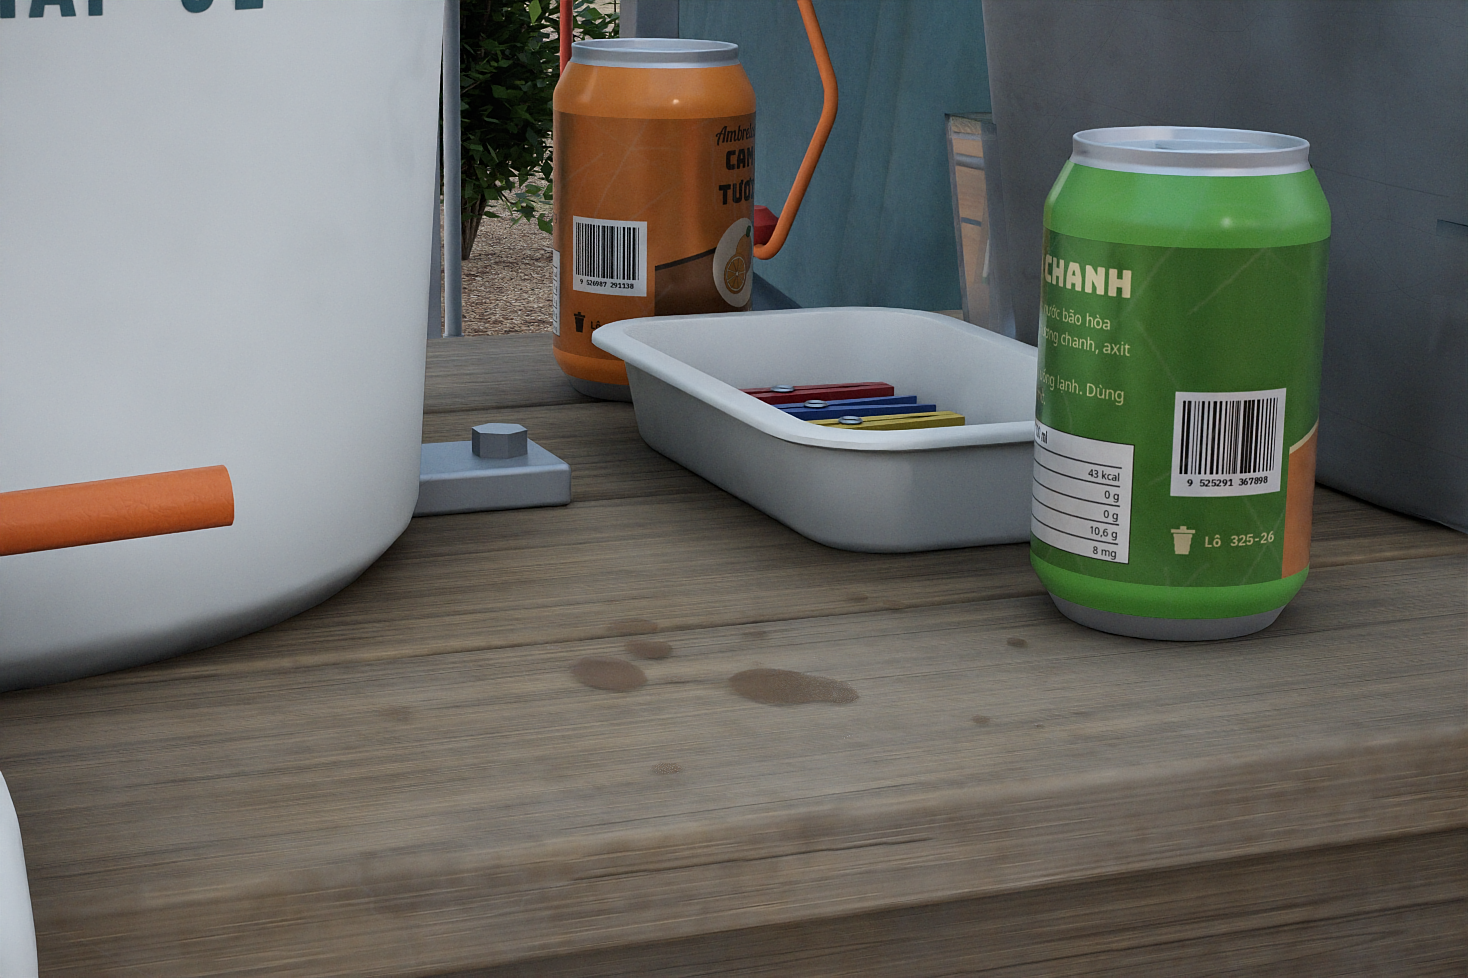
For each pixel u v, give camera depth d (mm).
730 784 577
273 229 643
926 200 2873
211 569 650
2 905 451
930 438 740
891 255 2963
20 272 598
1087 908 632
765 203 3281
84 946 511
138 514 539
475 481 800
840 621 698
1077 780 586
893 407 881
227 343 639
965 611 709
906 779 582
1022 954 628
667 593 721
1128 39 906
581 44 967
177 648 656
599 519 798
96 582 627
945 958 620
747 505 817
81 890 515
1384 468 812
